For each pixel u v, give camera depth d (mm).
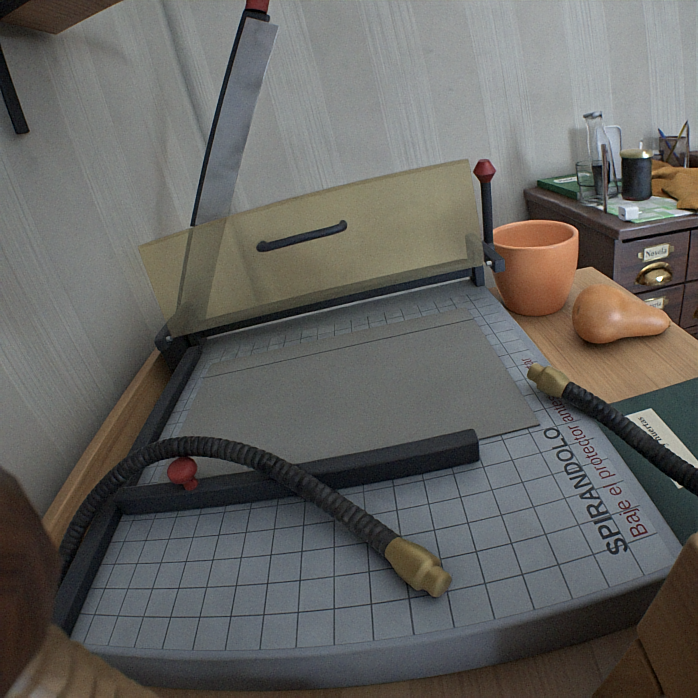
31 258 371
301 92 940
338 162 1028
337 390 370
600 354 410
